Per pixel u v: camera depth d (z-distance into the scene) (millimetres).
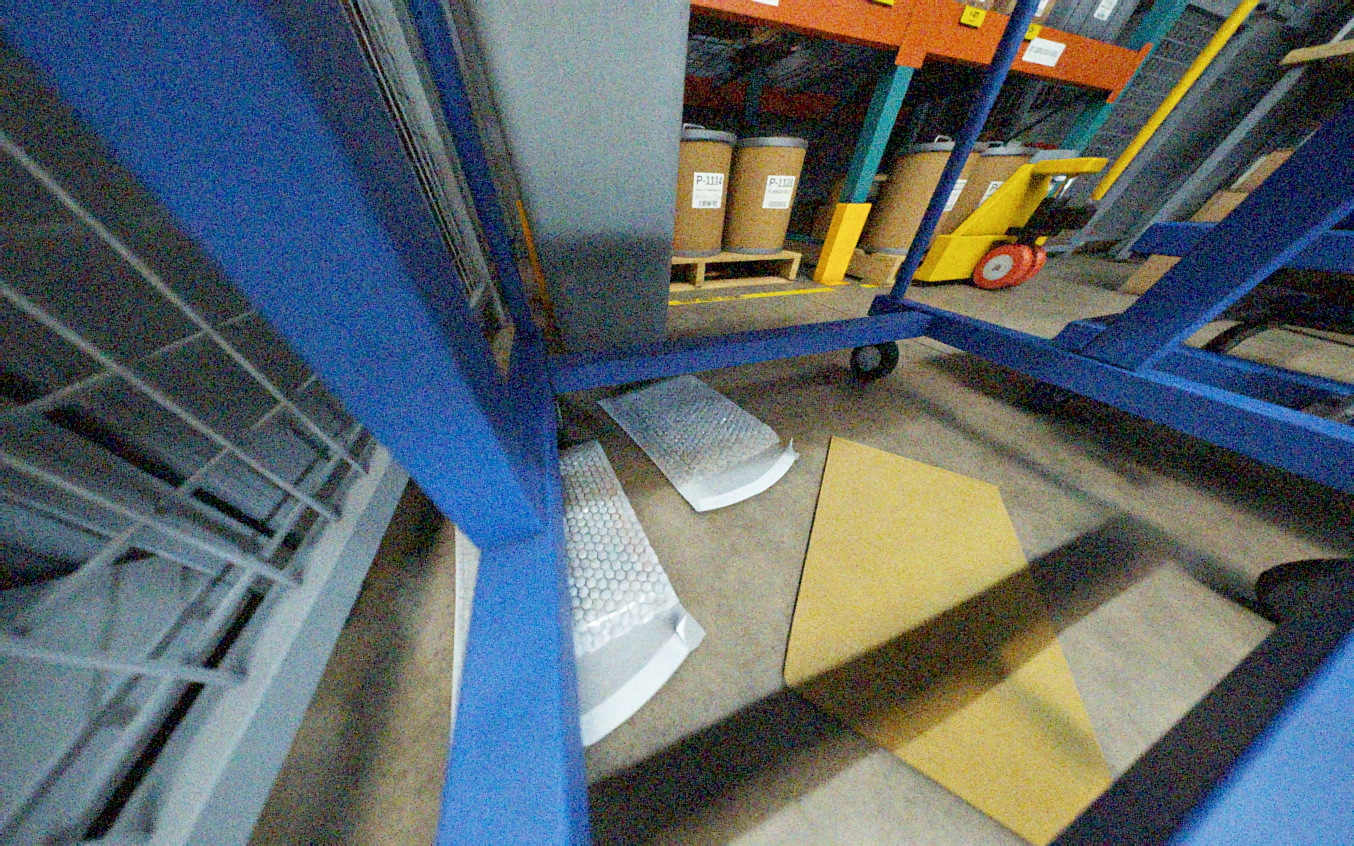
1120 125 2152
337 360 80
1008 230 1190
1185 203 1994
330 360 79
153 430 177
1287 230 246
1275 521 375
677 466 430
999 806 191
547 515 172
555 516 181
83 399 155
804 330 430
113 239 132
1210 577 317
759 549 336
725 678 246
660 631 268
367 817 189
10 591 182
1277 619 281
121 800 193
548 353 408
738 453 460
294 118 54
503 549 155
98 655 106
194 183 55
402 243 74
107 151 184
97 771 103
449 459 112
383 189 71
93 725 140
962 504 382
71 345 155
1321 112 1606
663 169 477
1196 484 422
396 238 72
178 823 111
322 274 68
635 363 356
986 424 528
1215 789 99
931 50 949
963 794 195
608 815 191
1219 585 311
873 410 558
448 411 99
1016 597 293
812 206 1676
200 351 208
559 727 104
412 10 220
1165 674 252
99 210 175
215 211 58
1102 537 353
